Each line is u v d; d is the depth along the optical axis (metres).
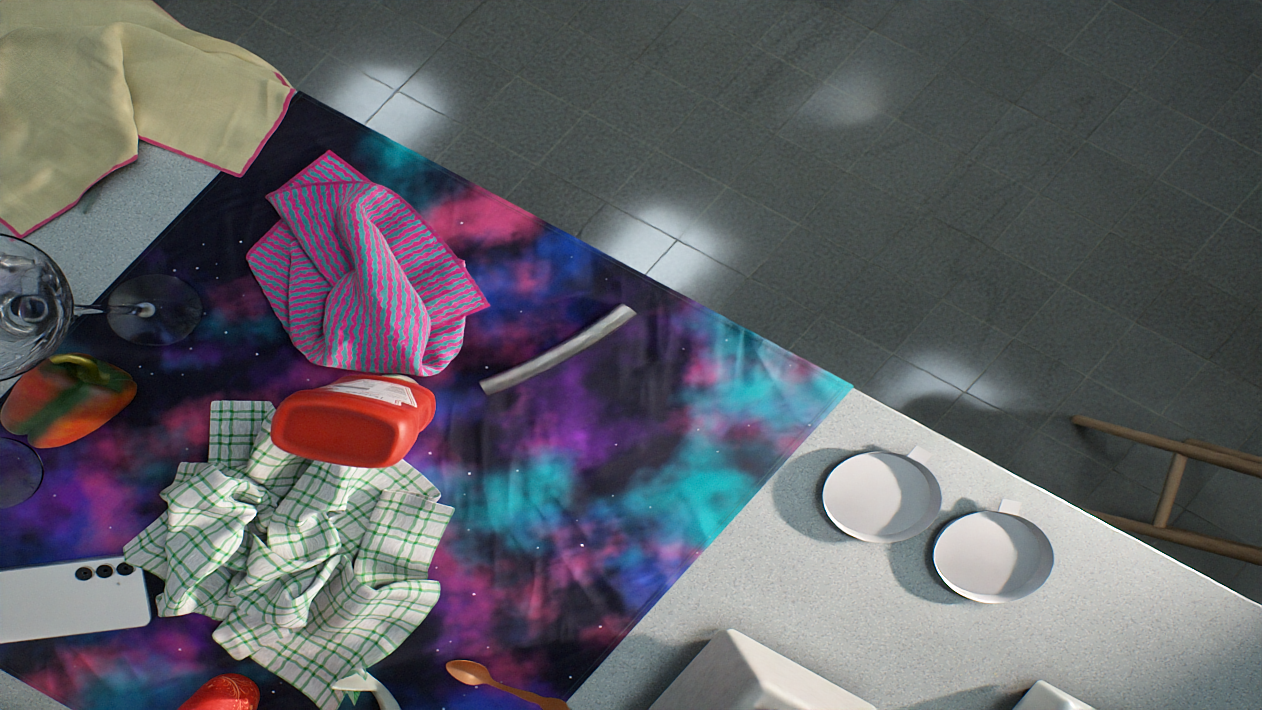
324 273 0.504
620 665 0.509
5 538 0.513
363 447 0.353
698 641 0.510
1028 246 1.427
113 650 0.509
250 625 0.498
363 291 0.480
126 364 0.520
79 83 0.522
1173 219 1.430
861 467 0.515
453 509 0.505
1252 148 1.437
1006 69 1.447
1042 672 0.508
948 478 0.516
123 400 0.476
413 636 0.509
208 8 1.456
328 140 0.528
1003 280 1.424
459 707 0.506
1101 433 1.407
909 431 0.517
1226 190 1.433
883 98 1.444
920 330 1.419
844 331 1.419
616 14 1.454
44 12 0.534
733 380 0.518
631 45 1.451
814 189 1.434
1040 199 1.432
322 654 0.507
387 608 0.495
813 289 1.424
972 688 0.508
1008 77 1.446
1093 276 1.424
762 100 1.444
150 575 0.512
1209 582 0.511
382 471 0.512
